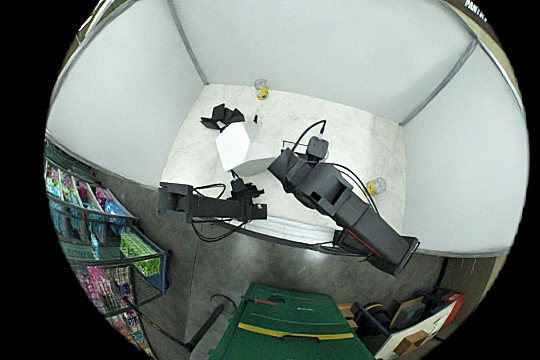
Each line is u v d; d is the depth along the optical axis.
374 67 0.592
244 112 0.881
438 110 0.519
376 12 0.337
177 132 0.828
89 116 0.206
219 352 0.227
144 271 0.808
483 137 0.222
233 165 0.562
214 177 0.752
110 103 0.305
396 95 0.690
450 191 0.390
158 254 1.006
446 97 0.446
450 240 0.299
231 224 0.681
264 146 0.810
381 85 0.674
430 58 0.388
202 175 0.753
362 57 0.567
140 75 0.421
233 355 0.228
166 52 0.515
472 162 0.283
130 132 0.463
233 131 0.580
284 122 0.860
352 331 0.523
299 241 0.659
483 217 0.166
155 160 0.674
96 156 0.275
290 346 0.382
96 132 0.261
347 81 0.735
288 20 0.486
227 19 0.495
